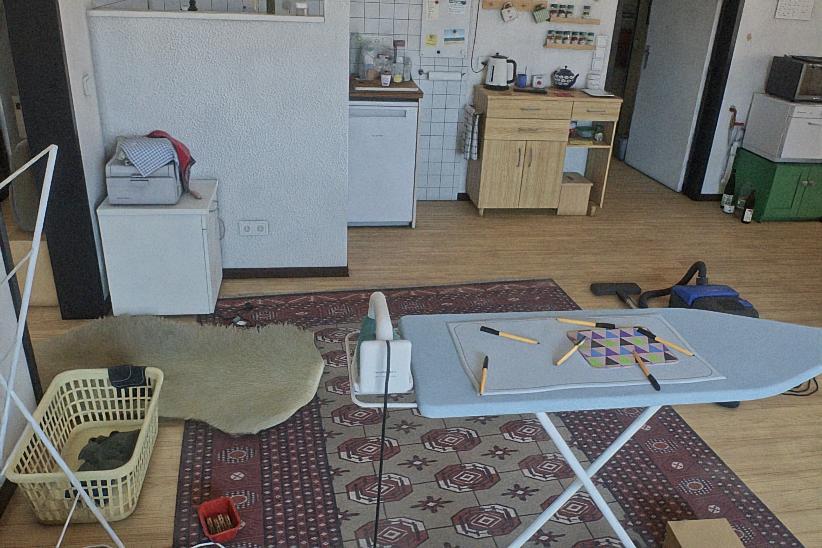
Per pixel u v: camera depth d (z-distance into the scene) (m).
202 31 3.183
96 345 2.986
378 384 1.328
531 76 4.836
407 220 4.532
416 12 4.524
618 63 7.695
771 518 2.264
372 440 2.545
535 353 1.497
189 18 3.150
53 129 2.852
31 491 1.999
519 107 4.498
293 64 3.311
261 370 2.859
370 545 2.086
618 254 4.346
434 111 4.836
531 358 1.478
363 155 4.294
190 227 3.122
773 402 2.907
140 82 3.240
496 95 4.433
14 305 2.271
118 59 3.180
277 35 3.242
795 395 2.960
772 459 2.557
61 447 2.362
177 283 3.232
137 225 3.080
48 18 2.665
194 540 2.064
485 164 4.637
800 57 4.913
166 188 3.053
